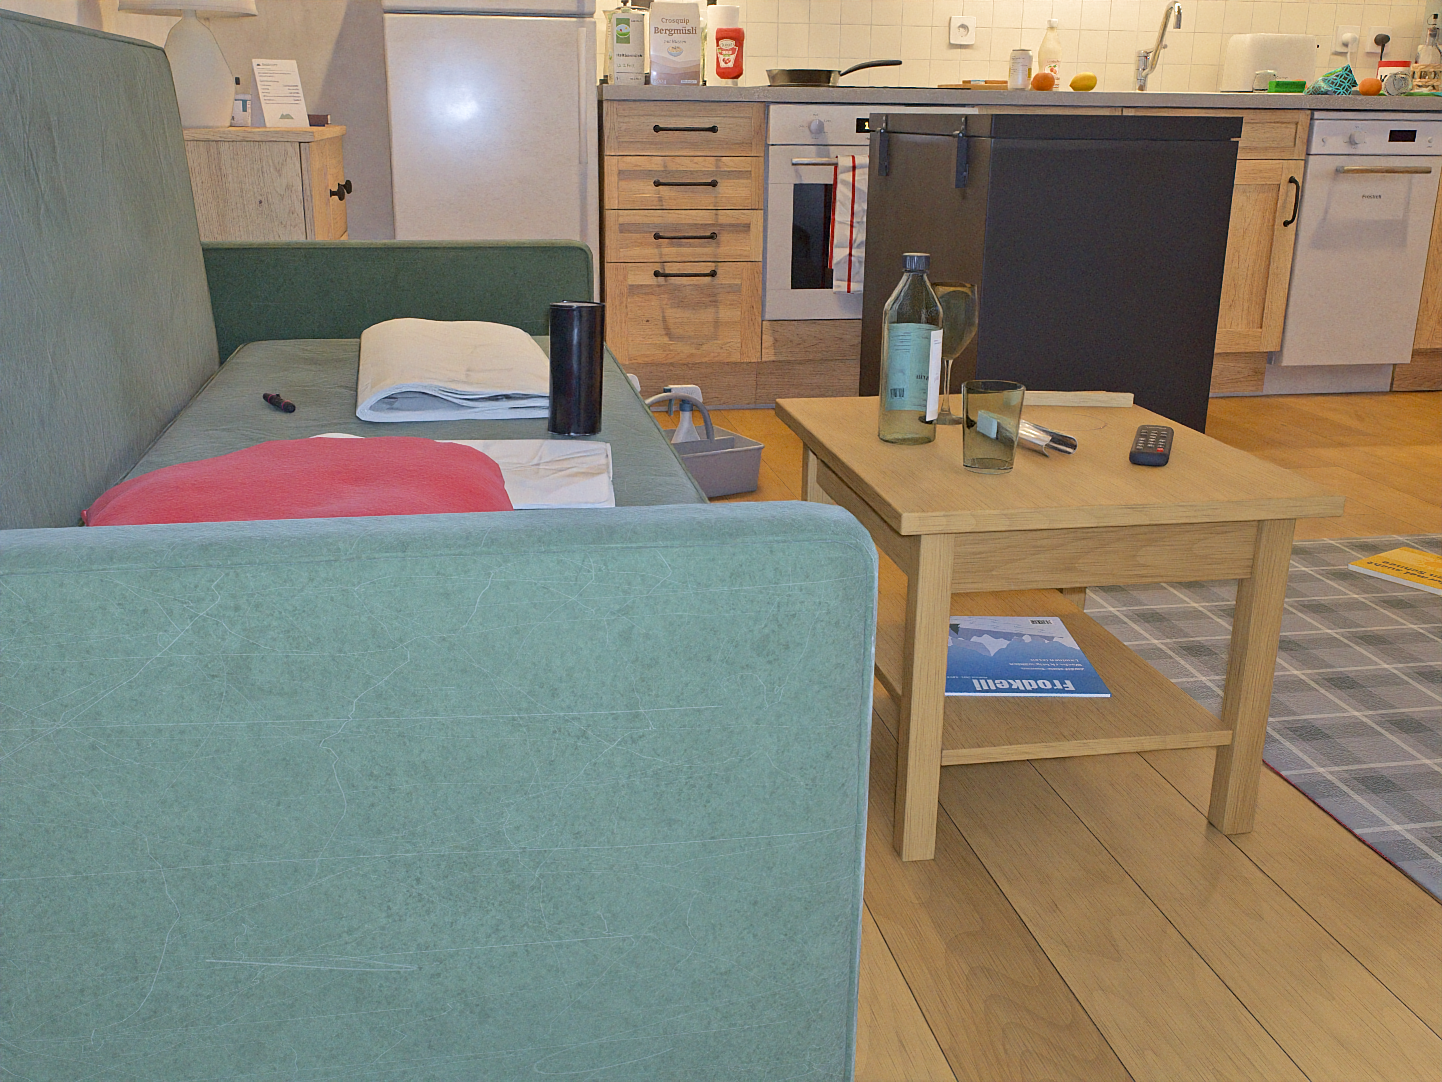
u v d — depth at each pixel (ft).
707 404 13.525
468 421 6.200
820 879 3.057
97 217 5.967
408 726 2.773
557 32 11.956
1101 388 10.011
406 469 3.850
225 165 8.948
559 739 2.831
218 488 3.643
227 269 8.522
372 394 6.199
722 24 13.317
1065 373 9.931
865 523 5.833
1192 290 9.907
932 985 4.625
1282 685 7.060
